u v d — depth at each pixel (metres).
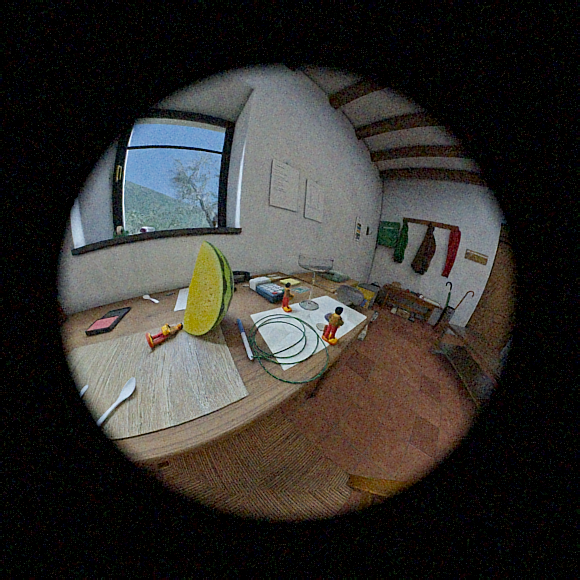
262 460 0.157
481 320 0.640
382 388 0.668
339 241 1.148
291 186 0.611
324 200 0.824
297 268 0.913
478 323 0.683
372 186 1.271
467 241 0.728
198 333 0.212
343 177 0.853
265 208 0.591
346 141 0.685
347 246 1.289
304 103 0.331
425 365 0.754
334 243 1.104
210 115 0.302
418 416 0.380
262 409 0.120
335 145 0.645
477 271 0.674
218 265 0.189
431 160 0.554
